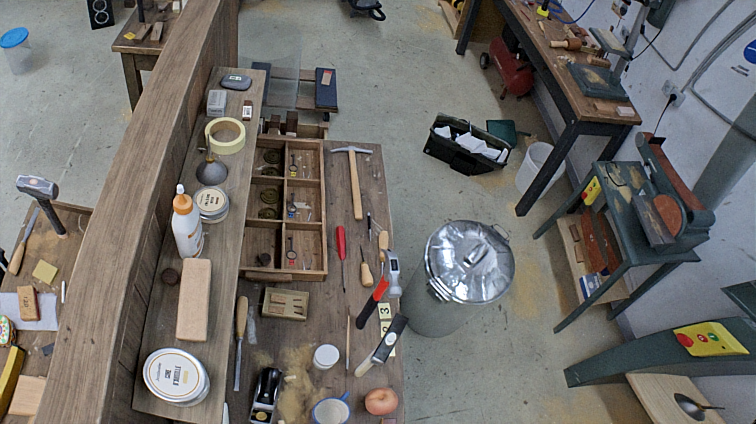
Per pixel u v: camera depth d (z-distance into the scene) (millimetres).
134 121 872
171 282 724
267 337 952
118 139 2546
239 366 878
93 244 642
